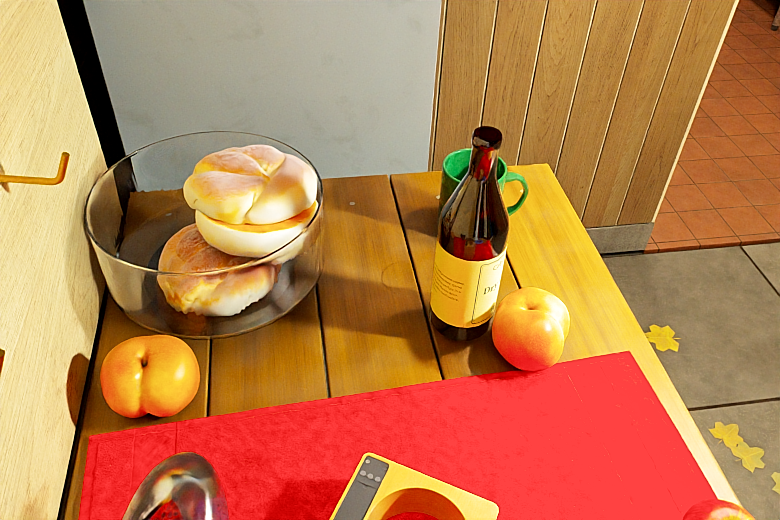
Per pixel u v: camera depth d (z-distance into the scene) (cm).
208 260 74.1
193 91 94.0
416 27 92.8
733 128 285.8
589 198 207.5
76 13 114.1
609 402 70.7
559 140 190.8
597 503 62.4
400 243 88.6
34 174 61.3
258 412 68.4
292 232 70.7
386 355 74.9
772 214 243.3
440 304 73.4
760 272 220.3
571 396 71.1
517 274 85.0
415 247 88.2
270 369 73.0
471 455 65.7
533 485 63.6
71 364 66.8
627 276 216.7
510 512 61.5
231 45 90.5
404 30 92.8
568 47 171.6
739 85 313.9
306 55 93.1
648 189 208.8
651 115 190.0
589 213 211.7
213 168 72.6
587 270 85.9
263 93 95.9
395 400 70.0
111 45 88.0
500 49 169.0
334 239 88.8
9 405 52.2
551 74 176.1
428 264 85.9
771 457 169.9
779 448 171.9
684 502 62.7
